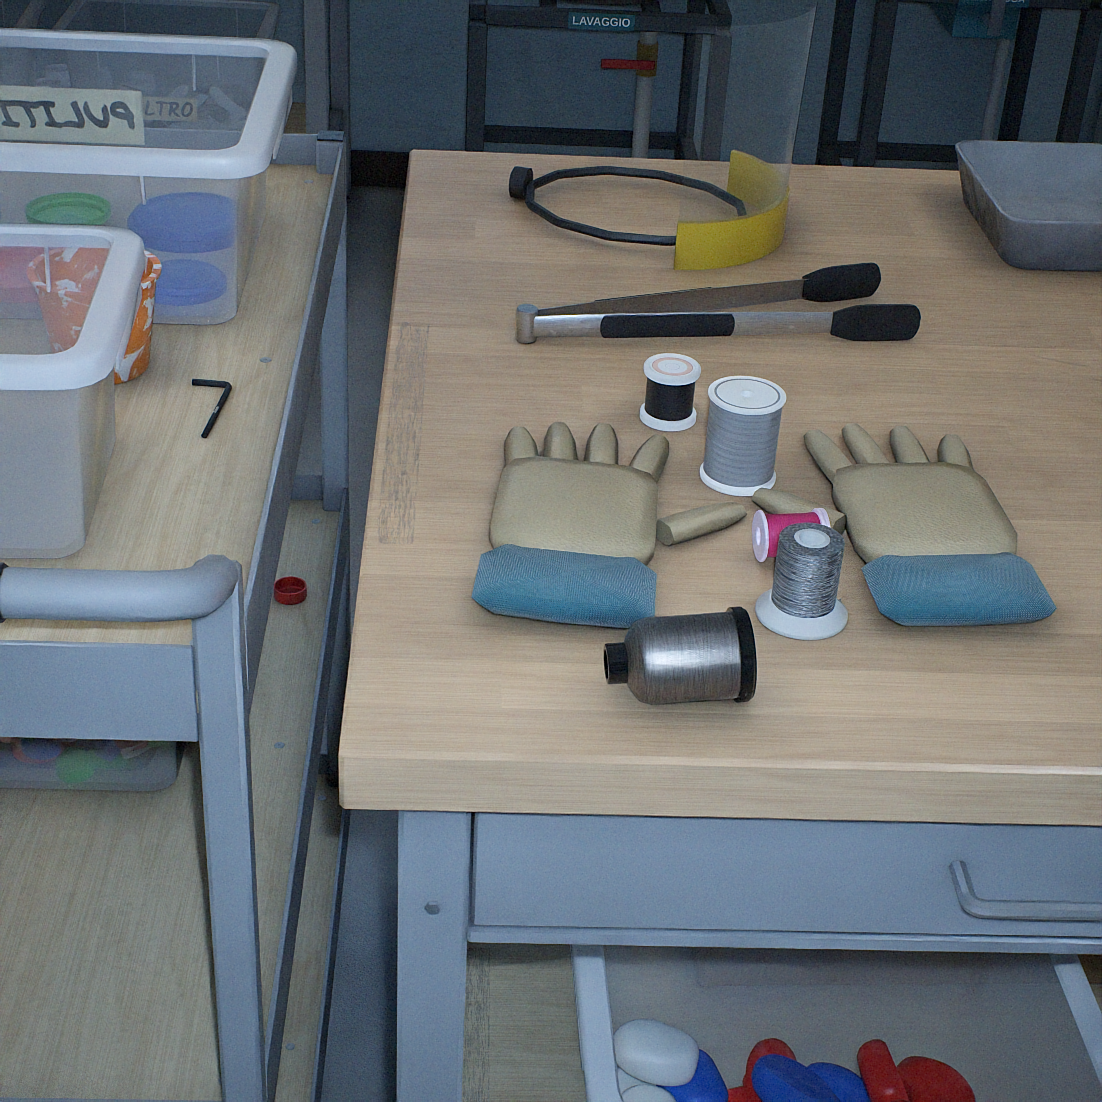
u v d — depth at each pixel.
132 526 1.129
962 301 1.479
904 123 4.042
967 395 1.337
